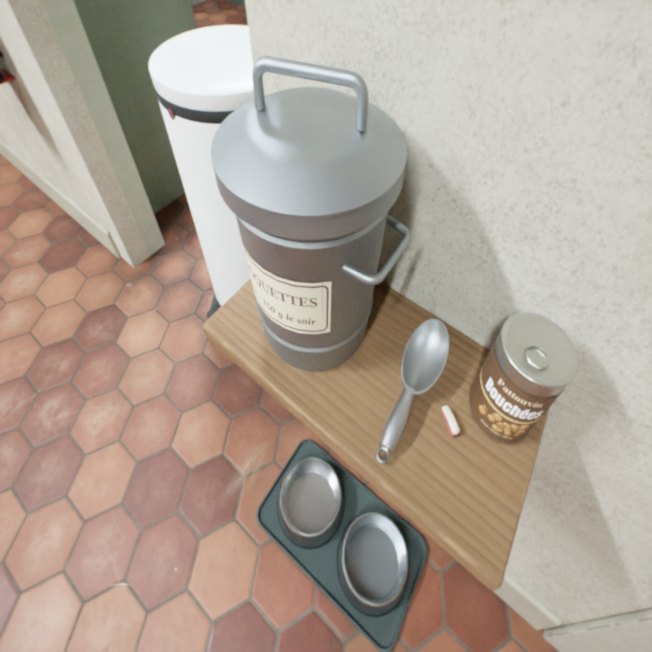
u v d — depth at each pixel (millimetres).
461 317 484
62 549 882
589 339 386
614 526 511
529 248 375
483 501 373
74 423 1058
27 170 1635
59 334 1228
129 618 813
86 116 1077
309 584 859
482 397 393
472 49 313
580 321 382
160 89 749
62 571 857
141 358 1187
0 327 1236
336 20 376
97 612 817
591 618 676
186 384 1140
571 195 325
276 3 409
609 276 341
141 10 1249
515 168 342
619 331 362
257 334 480
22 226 1522
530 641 813
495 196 369
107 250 1460
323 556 888
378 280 326
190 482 978
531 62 292
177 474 988
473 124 345
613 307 353
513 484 383
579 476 502
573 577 642
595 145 295
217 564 875
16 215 1560
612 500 487
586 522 543
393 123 351
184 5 1364
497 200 369
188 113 743
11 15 880
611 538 528
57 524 912
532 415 358
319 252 312
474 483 383
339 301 366
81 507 935
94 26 1154
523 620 834
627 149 283
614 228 317
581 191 318
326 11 377
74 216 1533
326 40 395
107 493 956
